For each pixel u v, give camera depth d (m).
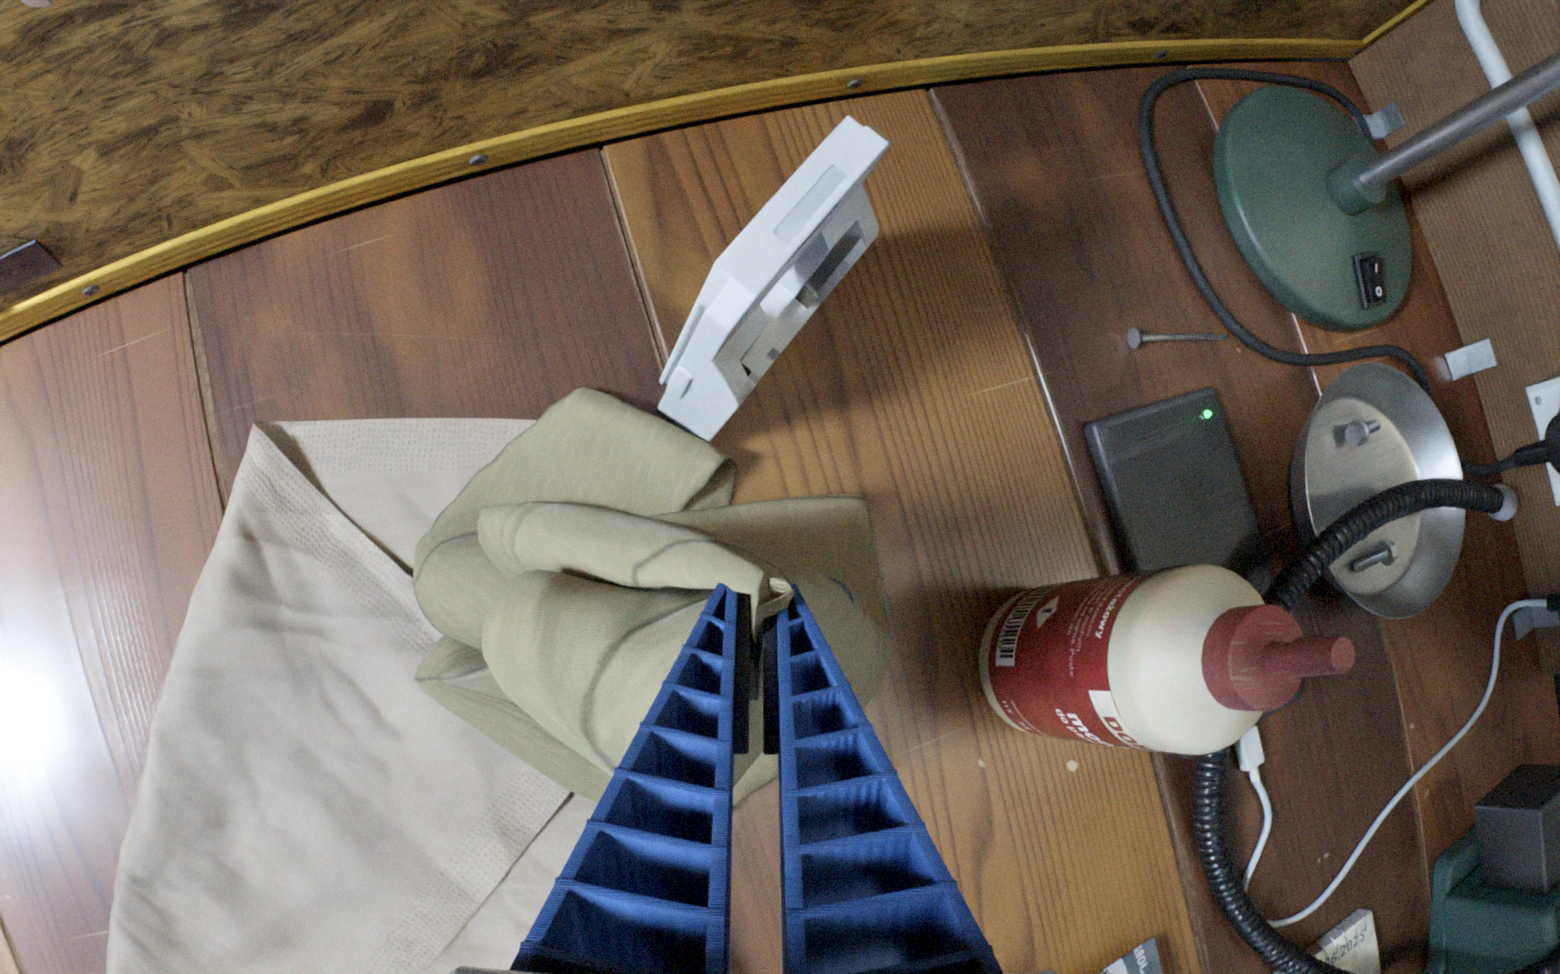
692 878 0.105
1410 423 0.458
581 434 0.374
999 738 0.406
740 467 0.395
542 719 0.184
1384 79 0.495
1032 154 0.447
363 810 0.342
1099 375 0.439
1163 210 0.457
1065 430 0.431
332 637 0.348
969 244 0.432
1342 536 0.399
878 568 0.393
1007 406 0.426
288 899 0.329
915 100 0.436
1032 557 0.419
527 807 0.356
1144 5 0.405
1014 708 0.380
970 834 0.398
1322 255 0.457
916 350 0.419
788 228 0.274
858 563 0.388
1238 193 0.455
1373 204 0.441
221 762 0.324
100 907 0.309
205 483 0.345
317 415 0.359
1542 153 0.395
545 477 0.373
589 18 0.306
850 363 0.411
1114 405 0.439
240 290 0.356
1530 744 0.489
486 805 0.354
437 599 0.325
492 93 0.332
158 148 0.268
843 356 0.411
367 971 0.332
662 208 0.402
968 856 0.396
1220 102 0.483
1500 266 0.461
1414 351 0.496
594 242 0.393
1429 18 0.443
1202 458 0.435
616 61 0.341
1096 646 0.315
